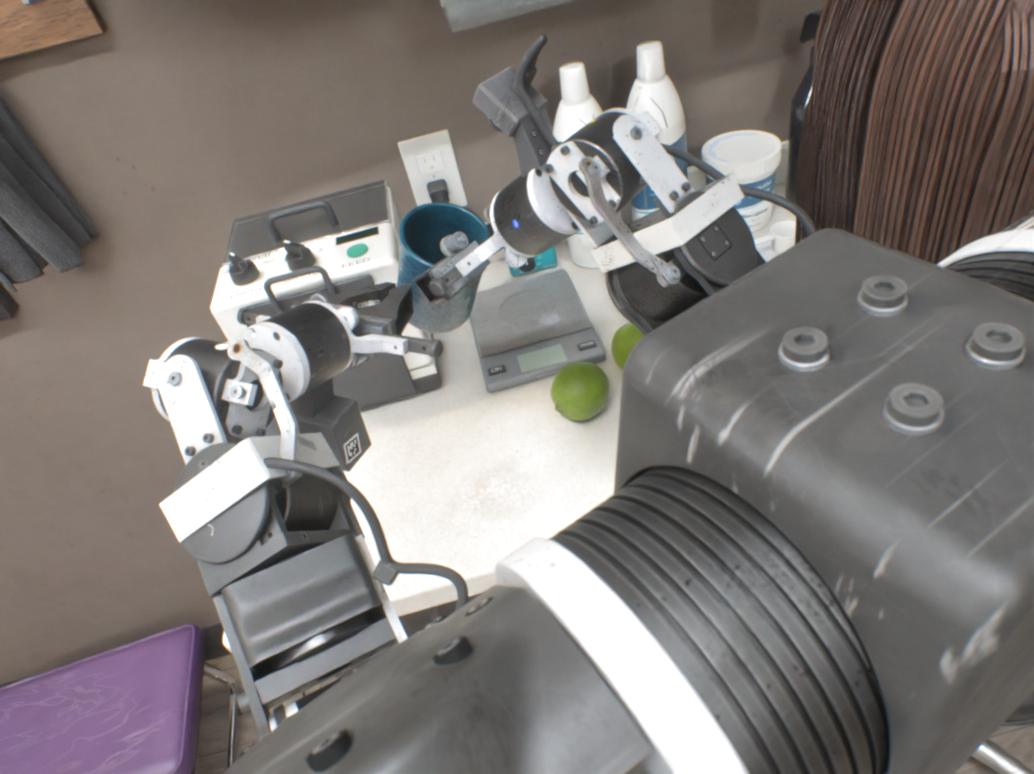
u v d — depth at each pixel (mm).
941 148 411
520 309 941
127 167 908
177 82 858
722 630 154
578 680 149
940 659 139
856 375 172
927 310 184
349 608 367
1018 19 362
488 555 686
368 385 840
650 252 436
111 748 1204
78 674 1330
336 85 896
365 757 131
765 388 174
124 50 826
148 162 909
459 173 1001
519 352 881
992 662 137
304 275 721
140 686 1284
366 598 371
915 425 155
